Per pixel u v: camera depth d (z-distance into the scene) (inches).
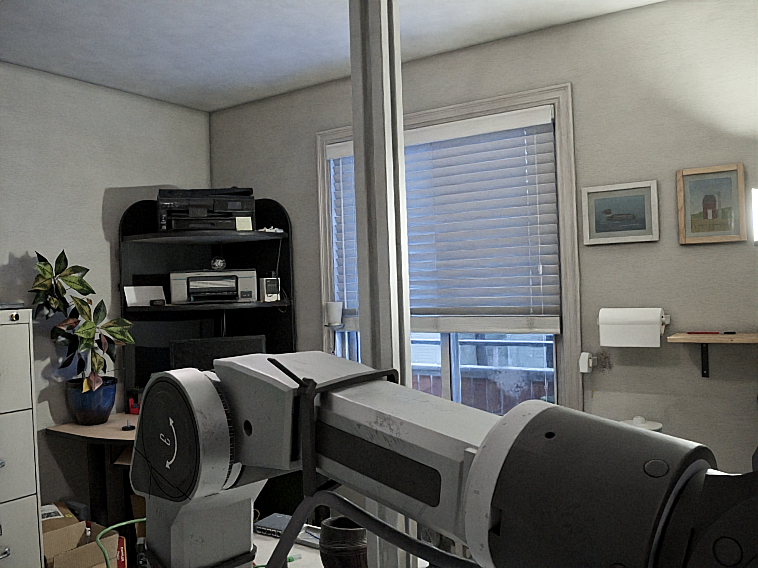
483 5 98.75
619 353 102.74
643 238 99.63
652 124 99.36
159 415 11.75
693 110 96.04
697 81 95.63
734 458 93.62
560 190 107.32
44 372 118.37
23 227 115.90
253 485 14.08
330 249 133.85
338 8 98.24
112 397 120.20
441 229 120.72
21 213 115.64
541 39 108.88
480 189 116.42
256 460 10.87
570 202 106.24
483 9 100.24
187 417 11.10
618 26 101.83
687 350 97.13
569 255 106.57
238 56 117.11
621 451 6.96
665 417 98.97
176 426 11.30
